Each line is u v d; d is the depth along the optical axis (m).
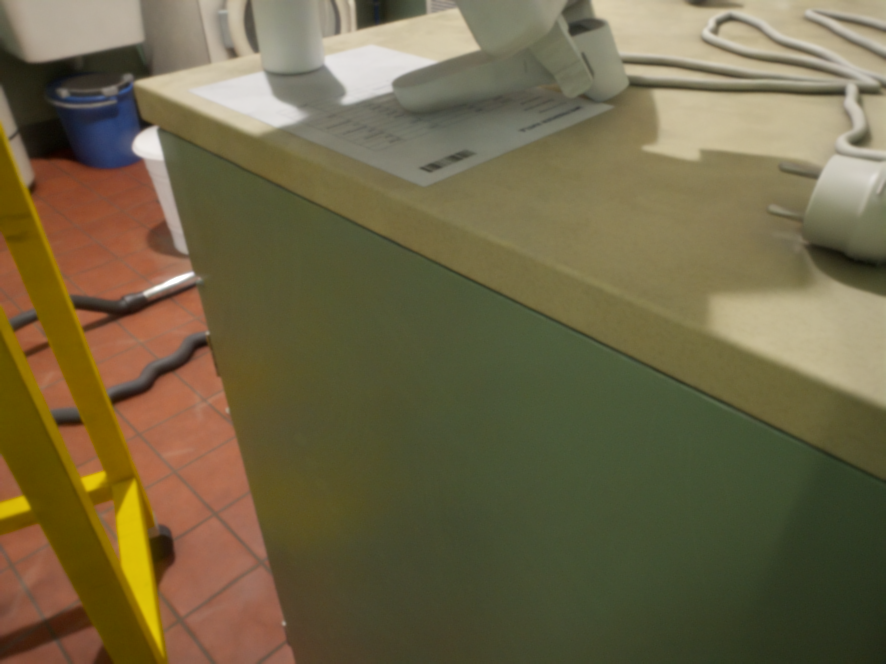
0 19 2.276
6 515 1.020
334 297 0.431
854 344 0.240
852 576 0.250
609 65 0.429
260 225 0.460
